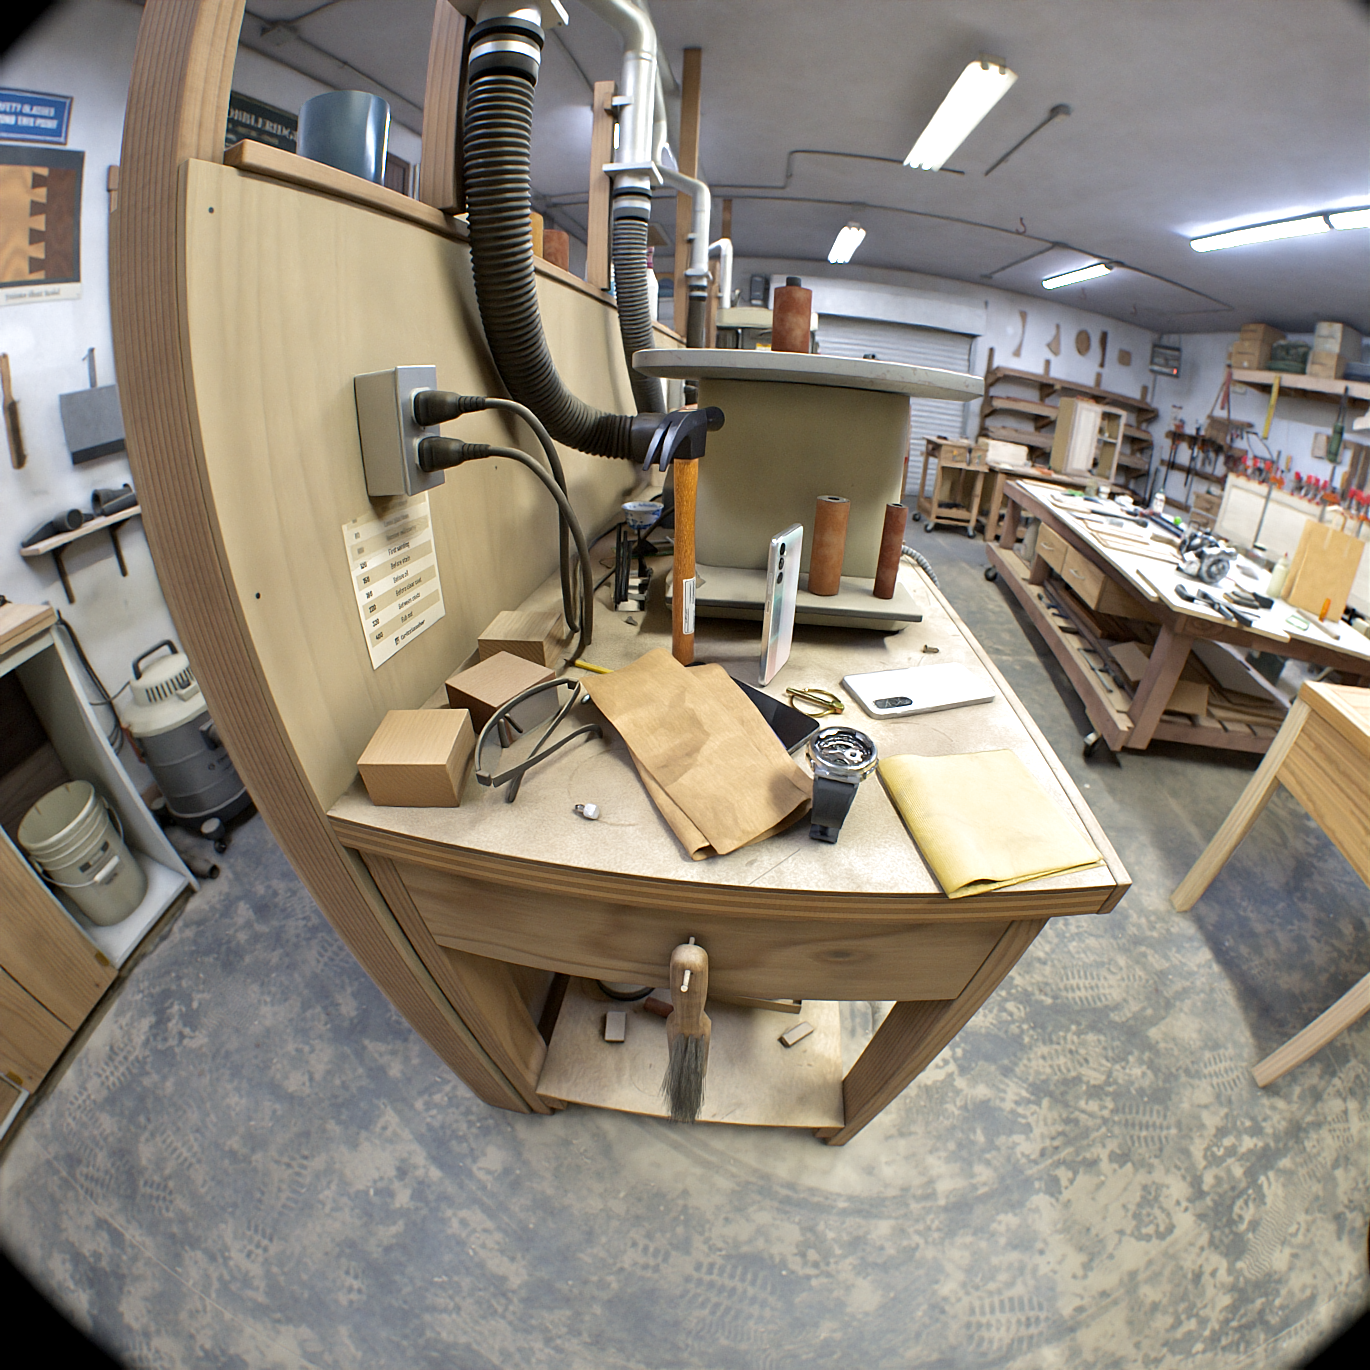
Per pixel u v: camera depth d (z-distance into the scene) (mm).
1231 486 2696
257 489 273
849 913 344
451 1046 599
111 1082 516
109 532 1055
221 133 153
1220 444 3903
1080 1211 533
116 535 1075
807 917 350
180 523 248
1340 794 669
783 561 508
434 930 440
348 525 373
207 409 219
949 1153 697
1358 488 1737
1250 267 2167
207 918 986
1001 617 2988
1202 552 1477
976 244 3768
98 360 862
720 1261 548
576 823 381
